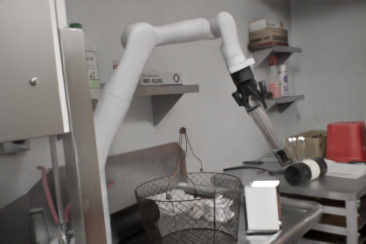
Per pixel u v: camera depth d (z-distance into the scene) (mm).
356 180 1343
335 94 2597
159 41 1082
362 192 1246
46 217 1230
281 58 2532
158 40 1079
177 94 1524
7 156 1175
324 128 2687
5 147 1117
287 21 2727
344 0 2465
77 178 485
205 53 1969
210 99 1997
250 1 2330
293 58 2795
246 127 2275
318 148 2006
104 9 1472
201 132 1933
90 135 499
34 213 1049
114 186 1445
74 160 485
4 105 419
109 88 969
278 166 1733
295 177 1339
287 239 985
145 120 1628
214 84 2027
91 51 1186
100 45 1454
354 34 2449
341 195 1216
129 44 966
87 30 1410
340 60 2542
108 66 1481
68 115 481
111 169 1435
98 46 1447
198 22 1092
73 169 490
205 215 1312
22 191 1210
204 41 1964
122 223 1100
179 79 1541
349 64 2500
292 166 1344
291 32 2776
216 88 2041
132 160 1516
